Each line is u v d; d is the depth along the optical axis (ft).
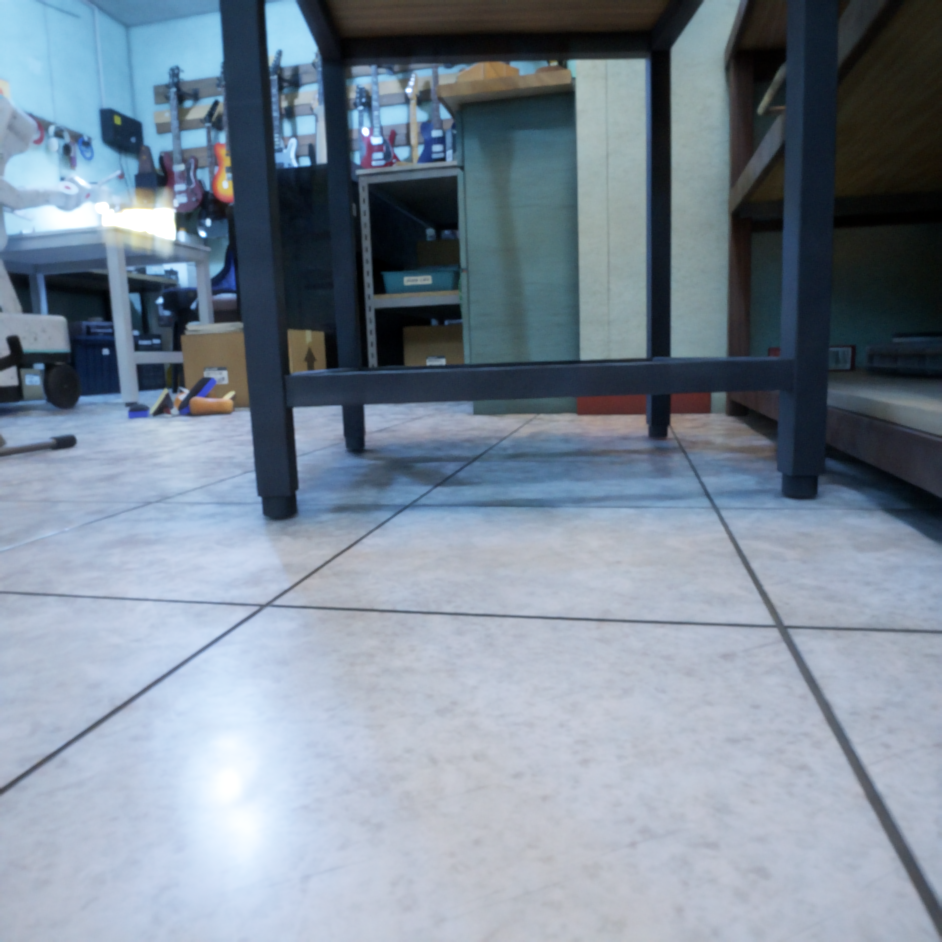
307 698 1.052
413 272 10.019
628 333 5.557
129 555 1.894
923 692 0.997
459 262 11.489
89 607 1.485
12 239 9.466
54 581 1.678
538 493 2.557
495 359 6.028
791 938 0.586
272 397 2.195
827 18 2.057
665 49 3.629
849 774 0.813
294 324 9.650
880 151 3.684
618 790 0.803
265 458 2.225
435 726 0.960
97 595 1.565
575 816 0.760
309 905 0.644
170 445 4.583
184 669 1.166
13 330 8.600
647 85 3.732
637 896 0.642
